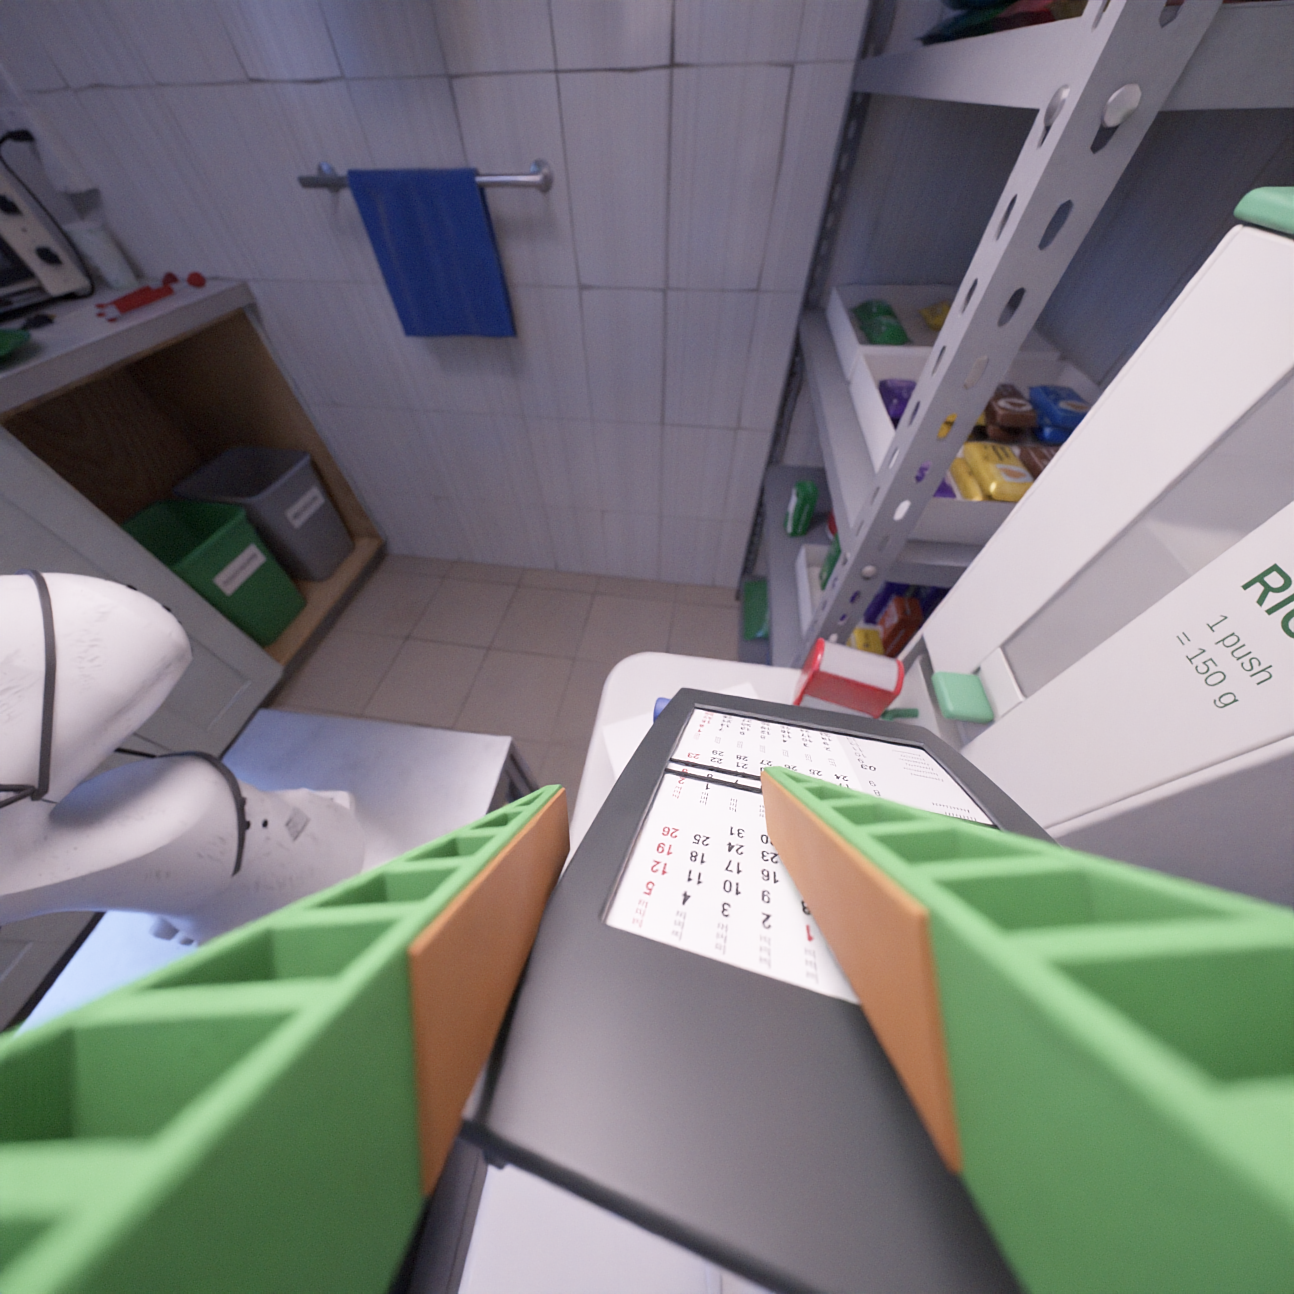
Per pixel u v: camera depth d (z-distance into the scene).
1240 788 0.178
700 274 0.931
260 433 1.399
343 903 0.057
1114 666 0.223
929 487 0.371
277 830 0.415
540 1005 0.067
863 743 0.175
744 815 0.118
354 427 1.357
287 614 1.402
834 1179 0.052
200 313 0.995
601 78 0.748
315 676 1.421
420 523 1.631
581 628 1.524
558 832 0.099
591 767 0.454
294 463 1.436
